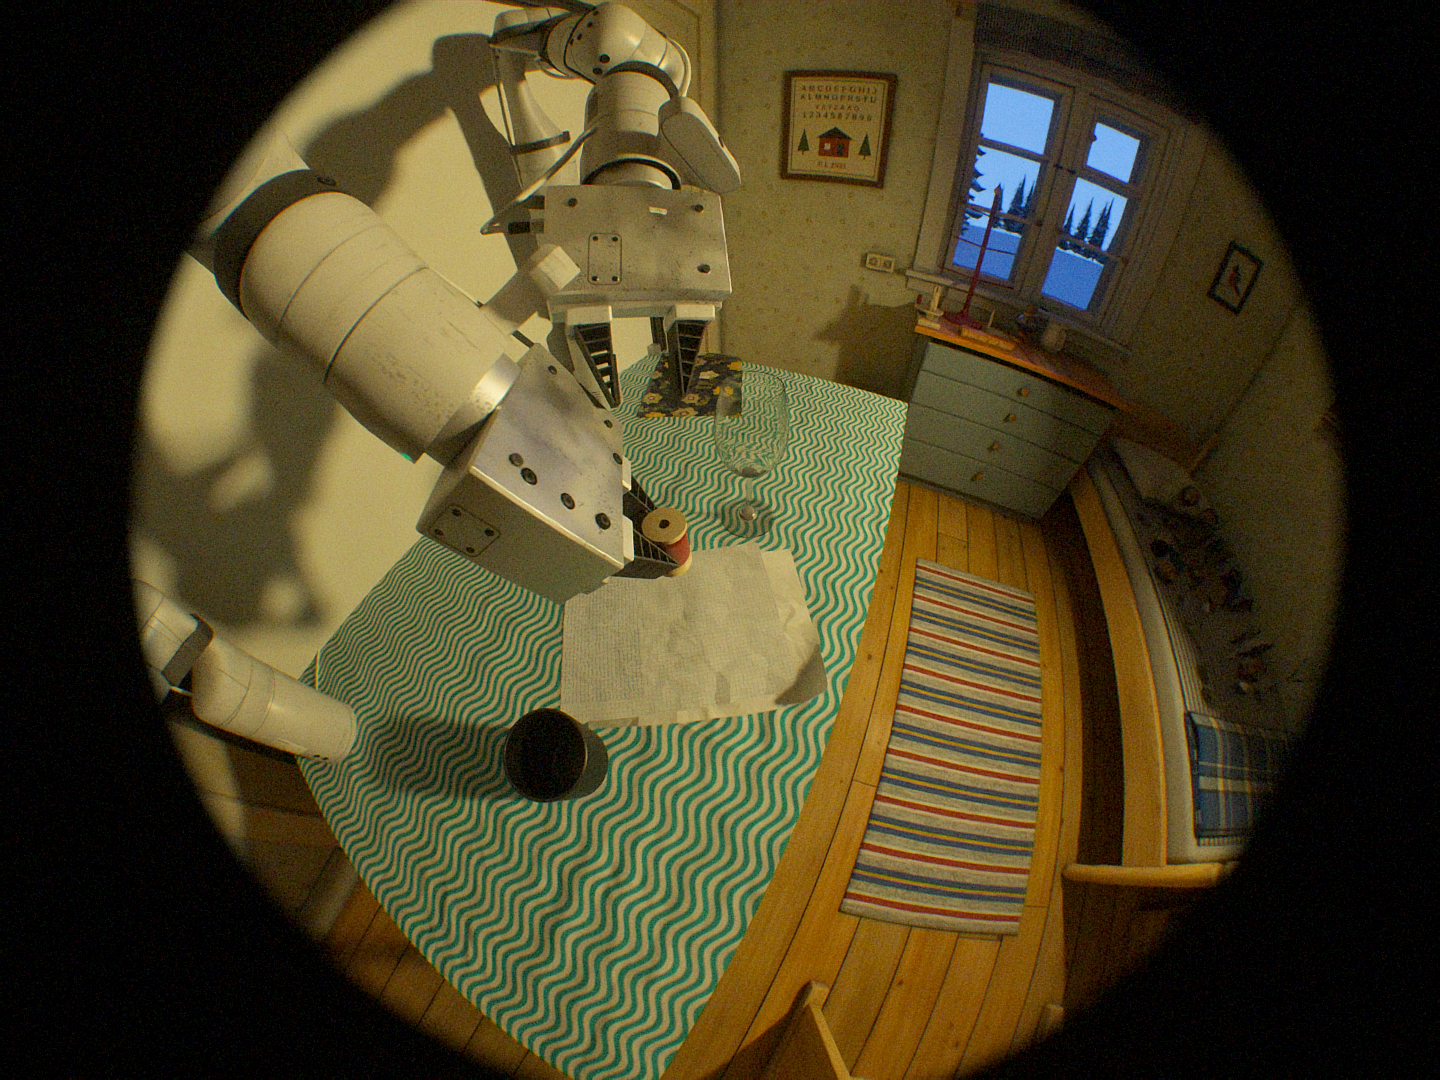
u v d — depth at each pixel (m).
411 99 0.197
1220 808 0.266
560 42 0.158
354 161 0.191
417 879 0.187
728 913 0.216
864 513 0.559
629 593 0.458
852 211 1.281
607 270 0.182
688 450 0.663
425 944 0.139
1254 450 0.709
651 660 0.397
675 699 0.366
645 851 0.255
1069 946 0.376
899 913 0.581
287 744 0.182
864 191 1.195
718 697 0.368
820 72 0.854
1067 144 0.690
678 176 0.189
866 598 0.456
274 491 0.255
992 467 1.429
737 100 1.050
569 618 0.429
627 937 0.193
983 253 1.051
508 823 0.255
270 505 0.253
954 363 1.213
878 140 1.003
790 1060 0.273
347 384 0.084
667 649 0.407
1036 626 1.164
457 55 0.199
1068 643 1.101
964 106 0.756
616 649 0.404
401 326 0.087
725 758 0.325
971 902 0.564
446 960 0.135
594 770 0.261
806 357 1.919
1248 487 0.738
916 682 1.063
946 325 1.220
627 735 0.337
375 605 0.411
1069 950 0.367
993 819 0.724
